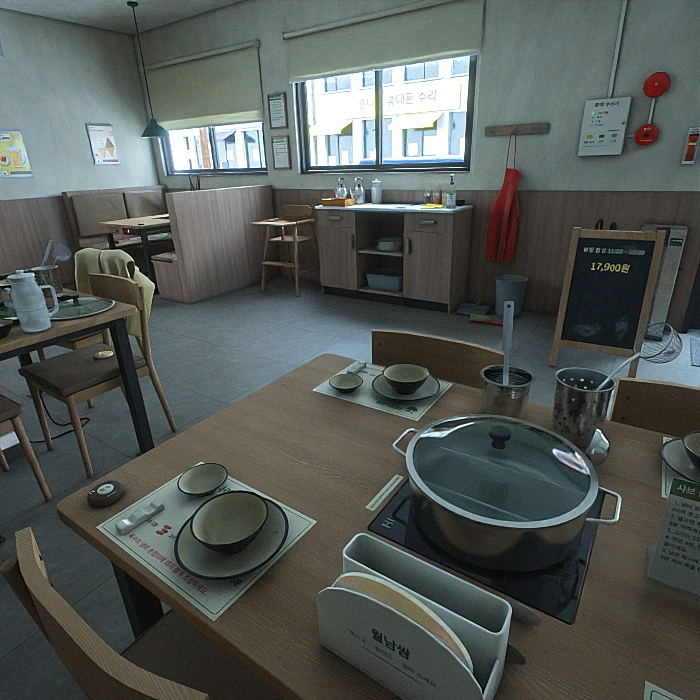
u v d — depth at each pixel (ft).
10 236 16.228
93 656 1.581
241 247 16.212
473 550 2.086
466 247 13.202
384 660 1.604
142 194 19.246
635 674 1.677
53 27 16.099
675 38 9.524
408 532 2.350
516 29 11.030
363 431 3.238
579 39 10.418
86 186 17.989
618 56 10.134
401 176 13.935
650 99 10.073
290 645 1.820
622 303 8.929
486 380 3.190
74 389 6.228
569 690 1.634
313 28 13.732
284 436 3.211
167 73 17.908
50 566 5.213
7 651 4.304
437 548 2.247
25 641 4.390
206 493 2.577
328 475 2.797
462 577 2.088
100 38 17.398
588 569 2.106
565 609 1.925
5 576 2.046
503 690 1.641
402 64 12.721
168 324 13.086
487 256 12.957
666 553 1.989
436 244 12.535
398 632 1.506
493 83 11.694
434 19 11.918
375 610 1.537
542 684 1.656
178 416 8.250
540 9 10.636
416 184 13.752
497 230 12.708
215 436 3.240
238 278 16.372
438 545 2.227
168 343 11.677
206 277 15.207
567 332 9.467
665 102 9.950
